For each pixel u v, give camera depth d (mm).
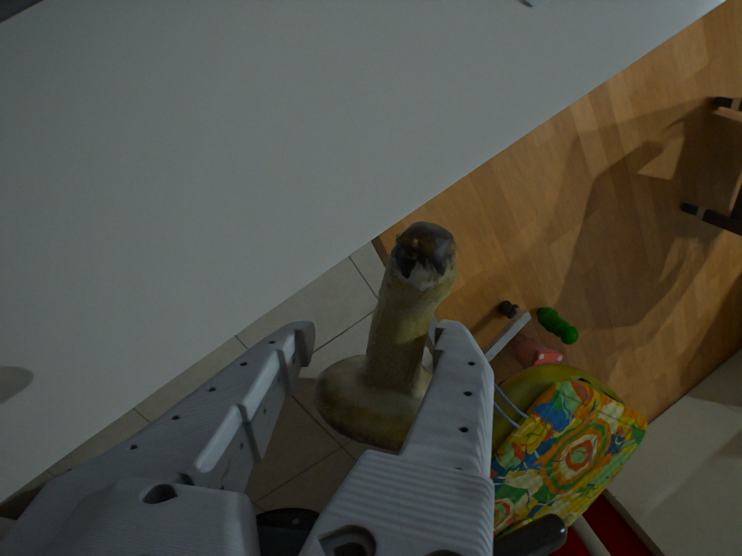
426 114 184
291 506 1378
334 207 190
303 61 163
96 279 173
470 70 181
